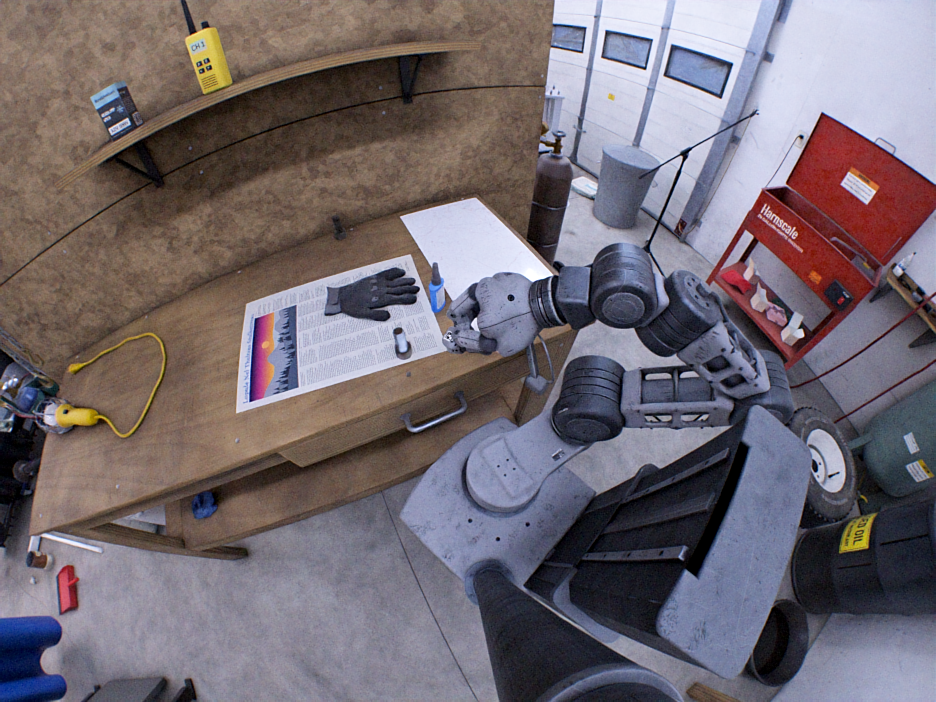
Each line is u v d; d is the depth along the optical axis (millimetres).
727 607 132
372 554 1099
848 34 540
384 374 550
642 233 2355
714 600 137
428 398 565
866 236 940
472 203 877
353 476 914
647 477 382
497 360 568
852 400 1256
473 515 547
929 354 721
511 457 531
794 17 719
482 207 864
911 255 711
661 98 1841
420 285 677
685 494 241
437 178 835
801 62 846
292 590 982
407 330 606
